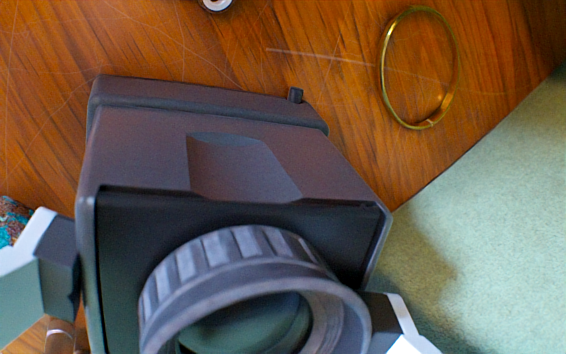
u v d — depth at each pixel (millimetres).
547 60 218
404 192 208
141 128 97
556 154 177
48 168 131
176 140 97
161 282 70
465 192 196
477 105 204
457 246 174
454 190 201
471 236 173
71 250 66
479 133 215
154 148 89
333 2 148
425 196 210
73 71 121
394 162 196
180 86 131
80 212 63
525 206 167
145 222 71
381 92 170
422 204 206
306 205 85
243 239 73
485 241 167
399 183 204
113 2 117
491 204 180
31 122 121
